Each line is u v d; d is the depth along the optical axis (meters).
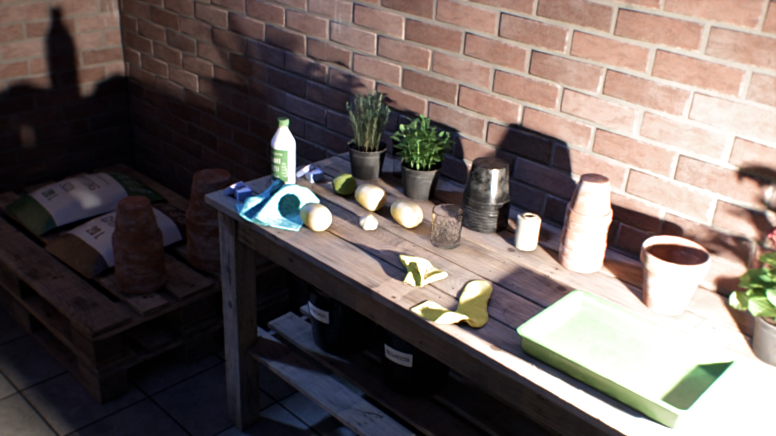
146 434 2.566
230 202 2.222
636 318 1.712
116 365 2.661
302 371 2.378
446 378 2.327
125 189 3.331
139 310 2.688
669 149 1.907
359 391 2.817
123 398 2.717
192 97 3.339
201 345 2.903
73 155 3.650
